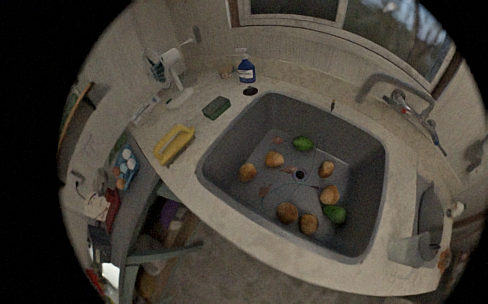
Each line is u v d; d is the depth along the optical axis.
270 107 0.528
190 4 0.189
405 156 0.354
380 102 0.343
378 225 0.258
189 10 0.228
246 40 0.392
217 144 0.363
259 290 0.808
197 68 0.632
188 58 0.564
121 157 0.317
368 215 0.310
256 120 0.503
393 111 0.330
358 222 0.341
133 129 0.424
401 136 0.377
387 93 0.308
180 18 0.270
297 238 0.258
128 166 0.277
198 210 0.281
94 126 0.197
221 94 0.471
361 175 0.478
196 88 0.513
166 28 0.293
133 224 0.250
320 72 0.390
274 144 0.619
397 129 0.370
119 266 0.138
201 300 0.691
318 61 0.368
